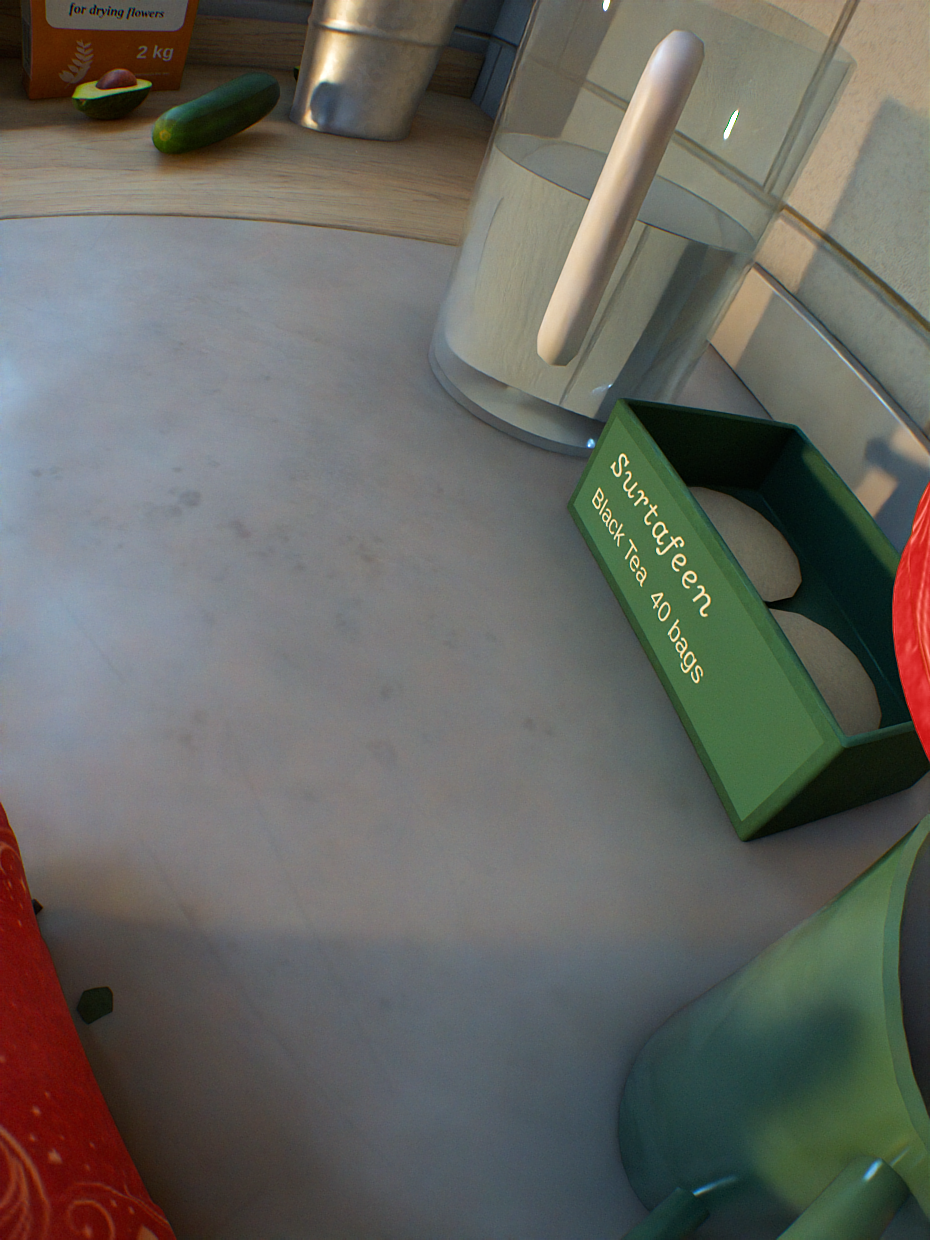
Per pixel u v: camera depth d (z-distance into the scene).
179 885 0.161
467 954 0.170
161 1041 0.136
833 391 0.366
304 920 0.165
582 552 0.278
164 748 0.182
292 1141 0.130
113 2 0.503
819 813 0.220
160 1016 0.139
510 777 0.207
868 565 0.265
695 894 0.198
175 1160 0.118
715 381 0.422
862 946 0.096
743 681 0.211
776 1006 0.111
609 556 0.268
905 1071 0.076
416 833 0.188
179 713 0.189
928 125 0.284
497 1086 0.150
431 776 0.200
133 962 0.145
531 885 0.187
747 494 0.312
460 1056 0.153
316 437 0.278
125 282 0.320
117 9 0.510
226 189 0.428
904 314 0.330
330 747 0.197
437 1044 0.154
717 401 0.403
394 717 0.209
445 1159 0.135
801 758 0.191
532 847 0.194
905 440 0.323
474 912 0.178
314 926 0.164
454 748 0.208
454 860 0.186
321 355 0.317
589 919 0.185
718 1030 0.127
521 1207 0.131
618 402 0.258
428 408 0.312
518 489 0.292
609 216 0.196
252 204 0.418
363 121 0.568
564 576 0.267
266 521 0.243
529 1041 0.159
